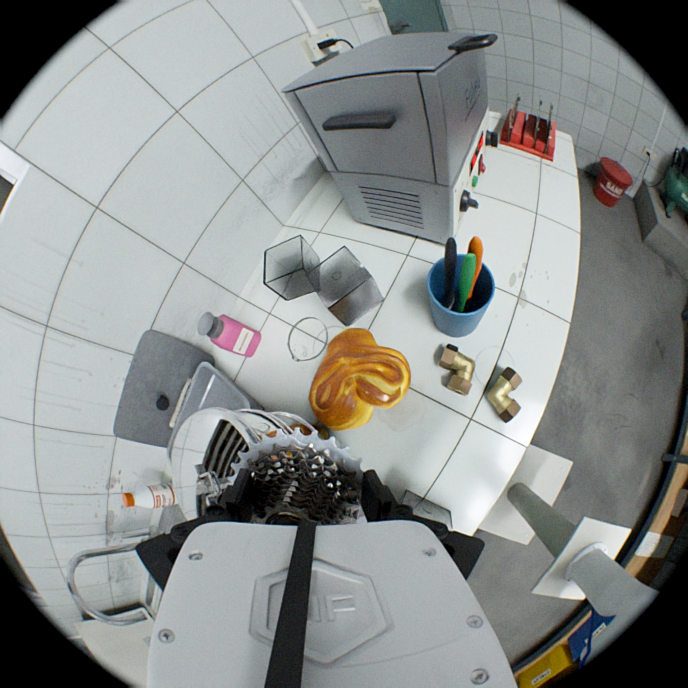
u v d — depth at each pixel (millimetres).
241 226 452
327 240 475
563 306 282
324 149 284
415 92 145
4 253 85
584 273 911
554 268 299
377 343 380
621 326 755
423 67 115
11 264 103
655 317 628
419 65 115
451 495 278
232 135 324
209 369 431
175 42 116
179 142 258
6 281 102
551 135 307
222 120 290
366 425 351
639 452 531
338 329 411
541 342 286
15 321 131
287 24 207
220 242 429
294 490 129
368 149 252
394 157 247
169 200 303
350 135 240
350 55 185
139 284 324
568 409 815
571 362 862
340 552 65
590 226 926
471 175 315
